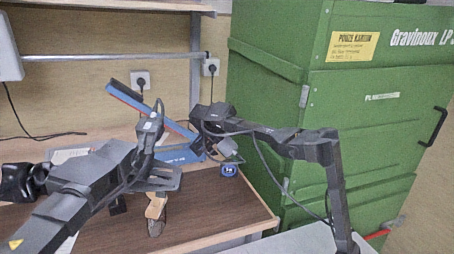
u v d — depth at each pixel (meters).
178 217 0.836
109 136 1.243
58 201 0.315
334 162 0.525
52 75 1.166
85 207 0.319
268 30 1.030
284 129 0.610
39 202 0.851
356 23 0.843
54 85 1.186
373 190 1.269
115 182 0.389
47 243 0.274
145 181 0.507
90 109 1.289
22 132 1.222
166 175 0.511
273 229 1.151
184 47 1.329
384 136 1.132
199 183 0.987
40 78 1.154
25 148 1.112
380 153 1.179
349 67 0.915
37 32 1.081
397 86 1.018
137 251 0.720
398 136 1.173
